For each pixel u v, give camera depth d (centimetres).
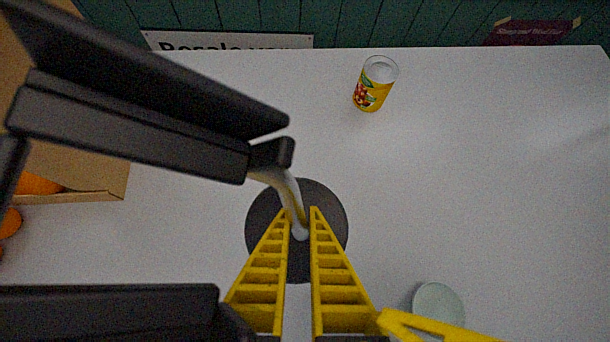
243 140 9.5
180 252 46.0
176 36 77.2
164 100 7.0
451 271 48.9
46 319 6.0
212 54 63.1
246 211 49.7
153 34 76.1
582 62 73.6
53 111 6.2
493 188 56.2
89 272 43.6
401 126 60.1
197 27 76.3
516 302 47.9
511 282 49.1
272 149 8.2
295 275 23.2
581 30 86.9
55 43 5.0
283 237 14.5
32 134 6.0
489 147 60.1
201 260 45.8
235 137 9.3
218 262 46.0
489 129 62.0
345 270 12.7
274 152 8.1
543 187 57.4
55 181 38.8
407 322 6.6
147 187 49.8
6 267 42.9
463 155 58.7
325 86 62.5
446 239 51.1
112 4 68.5
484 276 49.1
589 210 56.3
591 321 47.8
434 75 66.8
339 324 11.2
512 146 60.8
